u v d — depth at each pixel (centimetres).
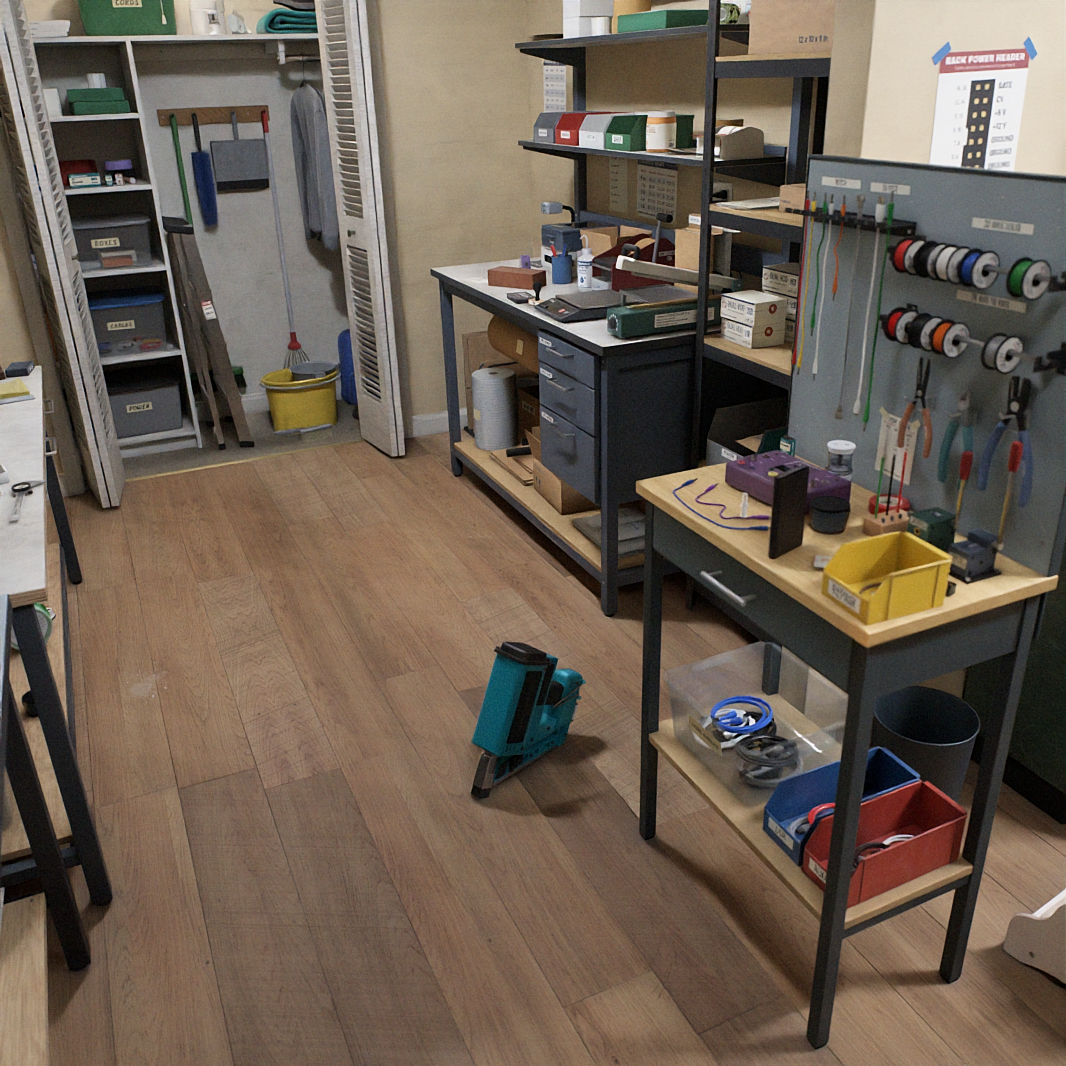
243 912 206.1
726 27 261.3
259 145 466.3
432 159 433.0
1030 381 141.6
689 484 186.6
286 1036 179.0
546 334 307.5
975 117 180.1
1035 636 155.6
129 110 413.8
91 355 393.0
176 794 241.0
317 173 443.3
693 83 328.4
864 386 177.3
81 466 451.5
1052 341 140.6
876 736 217.3
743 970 189.5
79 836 200.0
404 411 469.6
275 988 188.6
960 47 173.1
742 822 184.6
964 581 148.3
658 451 302.9
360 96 385.1
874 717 217.7
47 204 354.0
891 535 147.4
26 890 213.2
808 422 193.5
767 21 239.2
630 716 265.5
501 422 405.1
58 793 216.1
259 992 187.8
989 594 145.1
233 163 465.5
